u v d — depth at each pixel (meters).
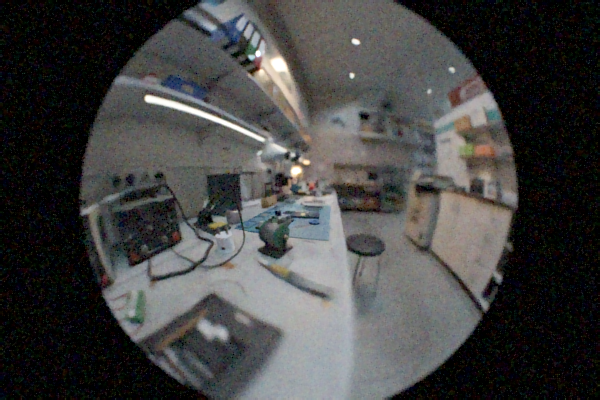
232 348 0.063
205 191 0.605
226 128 0.572
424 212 1.259
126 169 0.164
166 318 0.060
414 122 2.639
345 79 2.667
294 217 0.536
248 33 0.268
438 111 2.343
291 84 1.845
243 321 0.104
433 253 1.072
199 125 0.456
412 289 0.721
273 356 0.066
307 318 0.122
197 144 0.515
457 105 0.580
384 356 0.251
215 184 0.506
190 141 0.469
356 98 3.238
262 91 0.688
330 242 0.330
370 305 0.716
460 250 0.567
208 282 0.163
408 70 1.441
